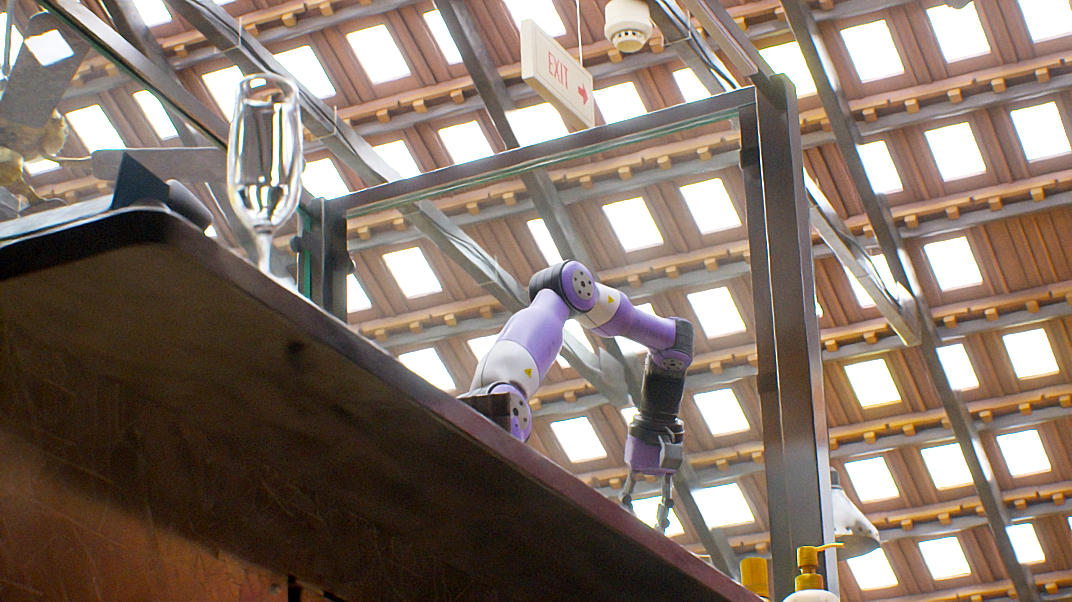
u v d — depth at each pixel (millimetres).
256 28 7643
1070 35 7093
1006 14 7086
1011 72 7185
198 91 7896
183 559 1933
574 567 2366
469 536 2270
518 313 2792
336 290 3910
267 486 2074
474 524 2239
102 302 1765
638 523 2321
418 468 2100
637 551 2328
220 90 7893
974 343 7903
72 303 1765
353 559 2179
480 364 2734
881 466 8354
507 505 2195
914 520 8456
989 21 7116
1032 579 8437
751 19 7271
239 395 1936
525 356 2729
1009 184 7473
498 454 2082
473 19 7485
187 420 1981
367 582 2193
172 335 1824
